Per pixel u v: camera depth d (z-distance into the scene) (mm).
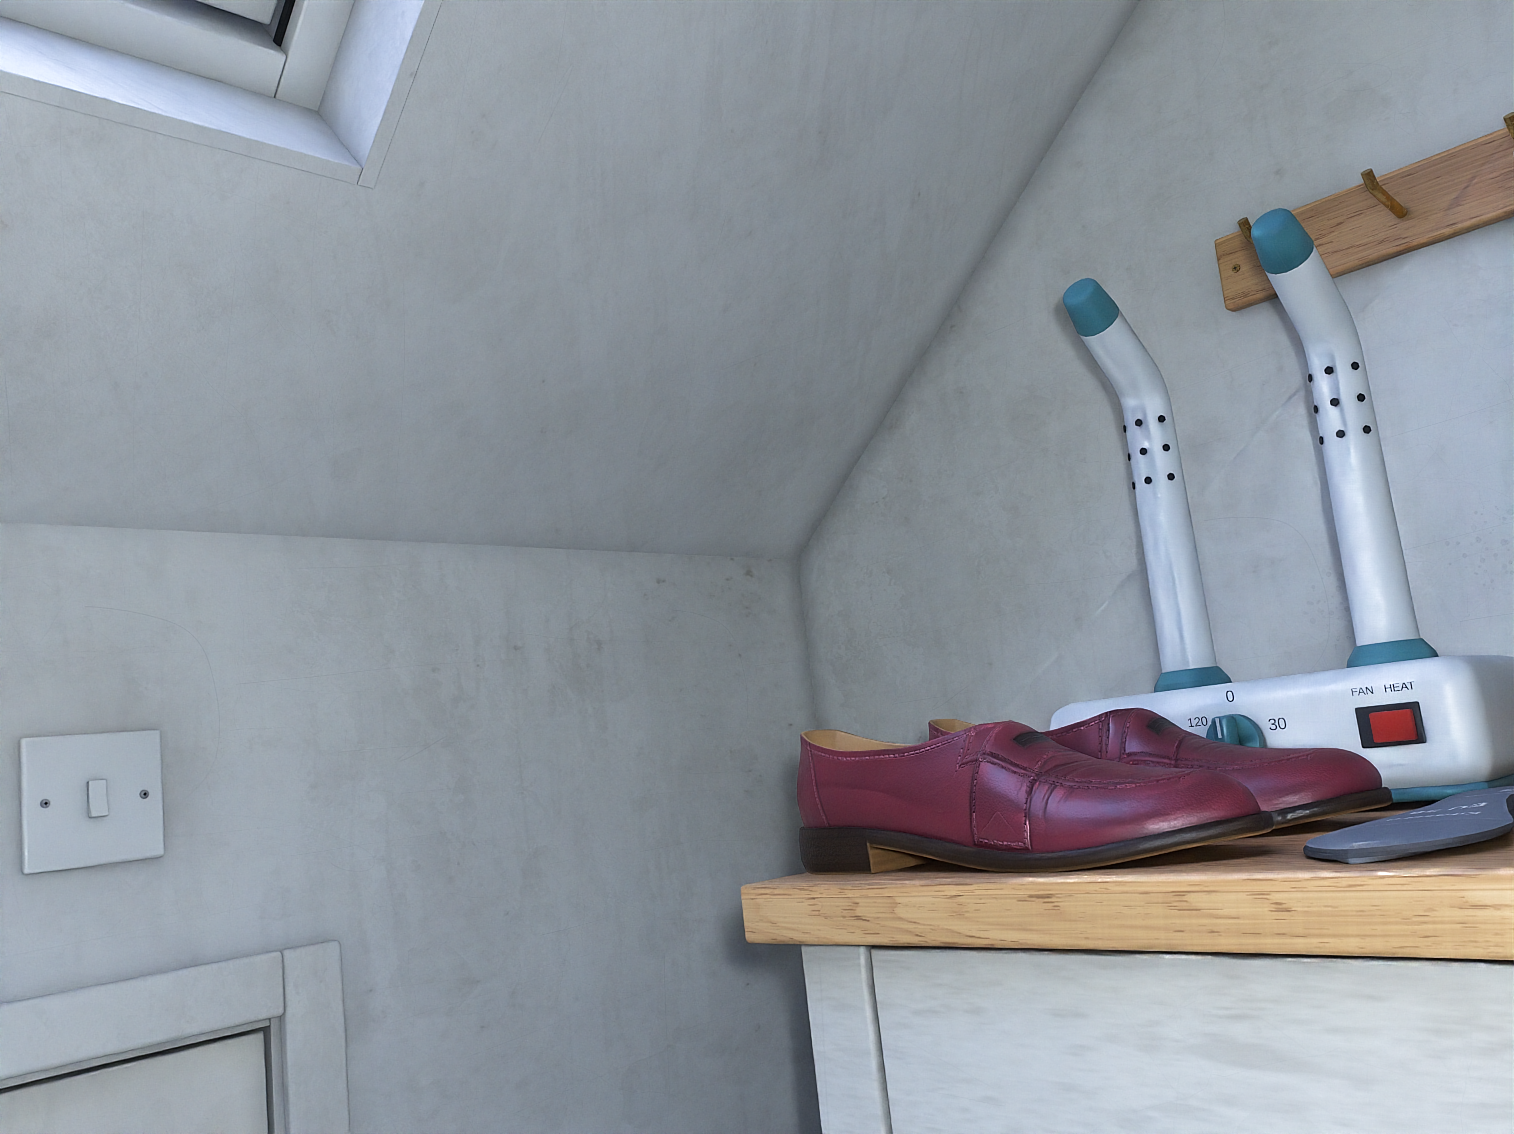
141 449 899
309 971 951
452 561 1113
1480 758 686
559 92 896
